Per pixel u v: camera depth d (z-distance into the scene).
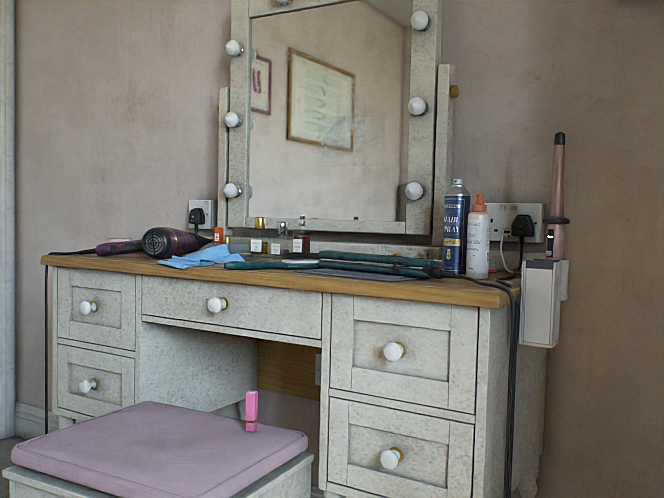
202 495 0.933
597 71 1.340
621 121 1.319
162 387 1.484
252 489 1.051
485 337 1.014
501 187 1.452
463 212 1.262
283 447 1.136
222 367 1.666
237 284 1.272
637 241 1.312
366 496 1.136
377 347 1.123
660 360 1.297
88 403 1.519
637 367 1.320
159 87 1.995
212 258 1.466
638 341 1.317
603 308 1.350
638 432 1.323
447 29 1.505
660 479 1.305
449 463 1.053
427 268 1.139
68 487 1.041
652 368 1.305
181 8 1.936
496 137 1.454
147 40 2.015
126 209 2.090
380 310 1.109
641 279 1.310
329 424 1.171
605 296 1.347
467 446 1.036
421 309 1.069
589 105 1.350
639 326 1.315
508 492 1.085
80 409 1.535
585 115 1.355
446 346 1.057
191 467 1.007
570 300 1.383
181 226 1.967
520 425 1.217
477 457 1.028
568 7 1.365
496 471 1.087
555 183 1.152
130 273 1.429
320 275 1.206
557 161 1.150
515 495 1.460
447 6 1.503
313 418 1.739
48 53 2.269
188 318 1.343
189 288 1.339
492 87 1.455
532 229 1.372
